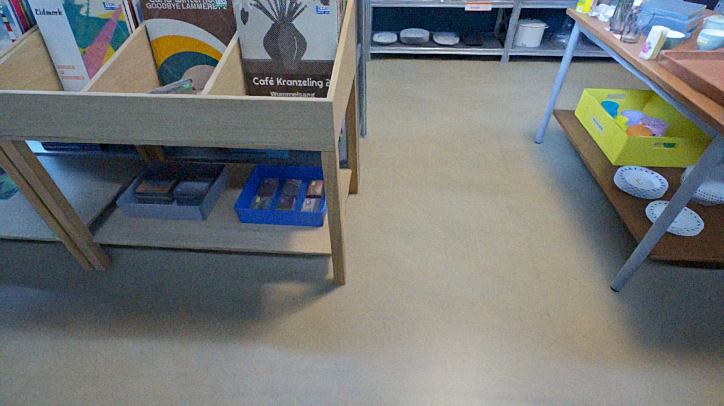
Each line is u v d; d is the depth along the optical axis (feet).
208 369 4.005
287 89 4.063
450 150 7.247
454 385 3.851
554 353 4.102
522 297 4.660
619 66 10.450
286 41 3.808
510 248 5.287
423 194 6.228
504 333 4.290
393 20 11.683
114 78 3.664
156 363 4.062
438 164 6.889
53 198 4.201
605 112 5.800
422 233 5.532
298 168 5.515
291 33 3.764
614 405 3.688
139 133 3.496
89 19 3.925
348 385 3.862
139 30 4.005
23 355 4.147
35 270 5.071
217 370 3.996
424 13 11.480
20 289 4.833
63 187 5.642
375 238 5.464
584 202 6.030
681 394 3.761
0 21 3.963
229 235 4.829
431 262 5.106
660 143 5.946
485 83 9.657
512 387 3.830
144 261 5.173
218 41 4.085
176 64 4.251
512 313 4.488
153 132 3.476
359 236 5.498
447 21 11.579
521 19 10.656
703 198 4.735
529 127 7.897
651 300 4.607
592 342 4.195
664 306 4.540
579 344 4.179
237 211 4.834
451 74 10.137
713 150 3.328
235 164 6.062
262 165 5.533
